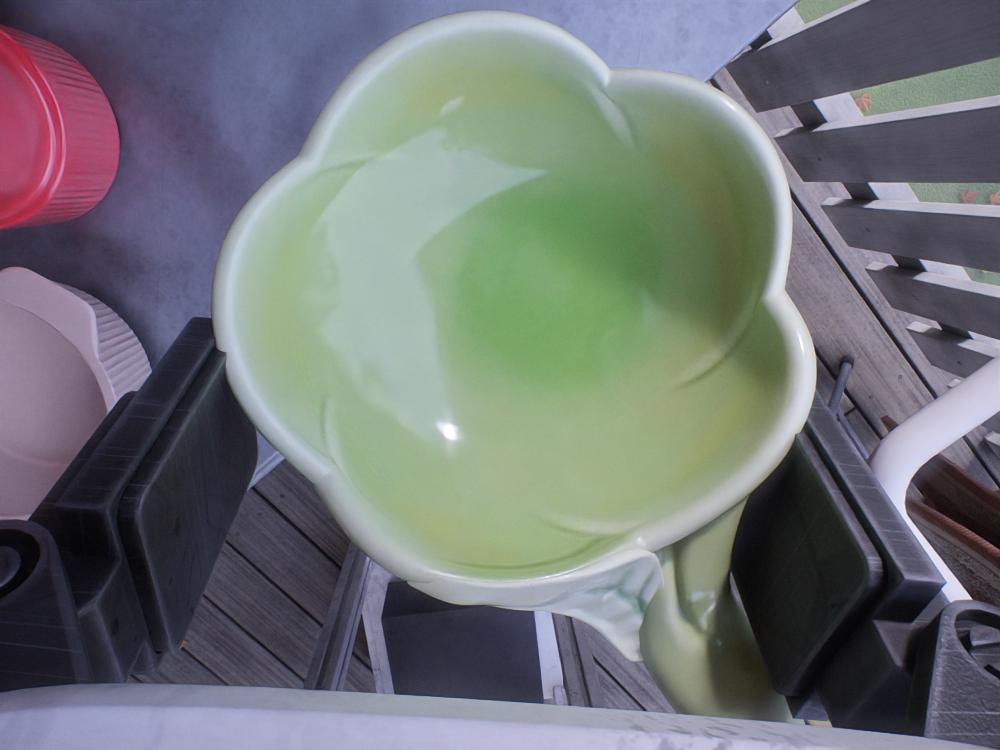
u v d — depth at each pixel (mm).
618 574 97
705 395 111
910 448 190
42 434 319
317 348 110
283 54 284
